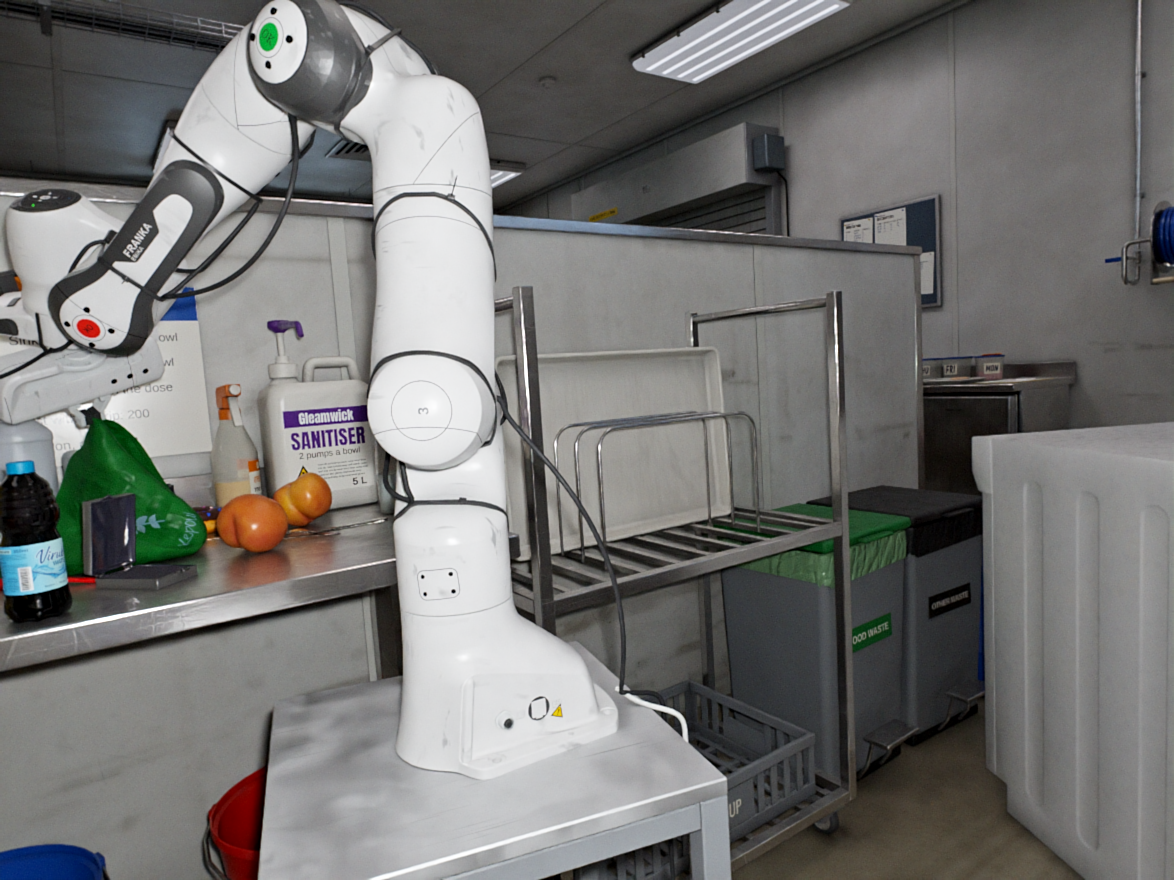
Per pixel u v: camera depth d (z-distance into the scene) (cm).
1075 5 367.0
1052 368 390.9
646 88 512.8
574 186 730.9
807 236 511.5
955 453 376.6
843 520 159.5
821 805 160.3
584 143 627.6
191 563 99.7
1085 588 144.7
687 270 202.3
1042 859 156.7
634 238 191.5
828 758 181.3
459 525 68.5
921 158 439.4
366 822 60.9
